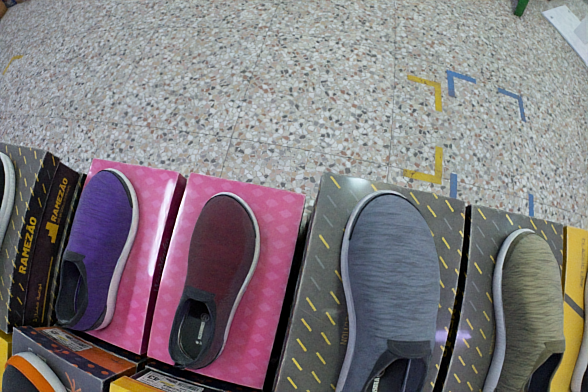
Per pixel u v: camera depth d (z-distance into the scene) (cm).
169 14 94.2
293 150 79.0
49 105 85.4
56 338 39.0
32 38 97.4
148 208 50.6
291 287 70.3
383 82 84.6
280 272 47.9
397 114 81.8
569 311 33.2
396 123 81.0
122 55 89.5
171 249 48.8
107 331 44.9
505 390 26.3
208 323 43.3
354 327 32.1
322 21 91.3
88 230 40.8
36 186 40.1
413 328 24.8
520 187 76.1
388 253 28.8
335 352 33.6
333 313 34.8
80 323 37.3
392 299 26.6
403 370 30.3
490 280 35.3
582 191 75.6
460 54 88.7
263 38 89.3
